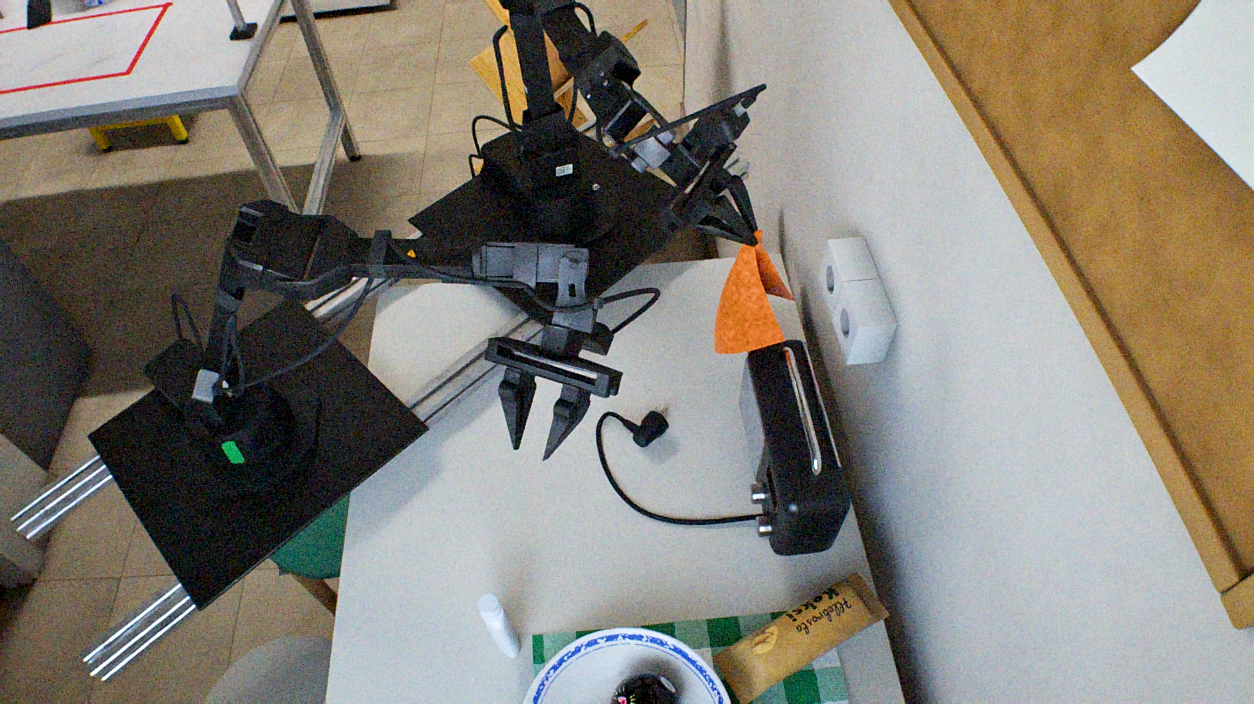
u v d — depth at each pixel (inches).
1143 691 20.10
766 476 38.38
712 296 50.95
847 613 35.21
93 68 72.75
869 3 36.29
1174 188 17.01
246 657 49.22
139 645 37.29
